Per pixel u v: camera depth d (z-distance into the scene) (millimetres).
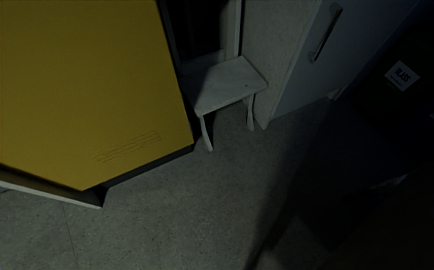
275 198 689
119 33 263
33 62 244
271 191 698
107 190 661
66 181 473
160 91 381
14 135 311
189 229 628
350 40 518
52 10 213
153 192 669
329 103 885
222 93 563
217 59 672
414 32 584
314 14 380
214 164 726
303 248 628
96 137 400
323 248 632
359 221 675
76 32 239
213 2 696
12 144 323
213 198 674
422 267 177
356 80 801
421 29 623
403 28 611
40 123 316
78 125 354
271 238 634
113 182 646
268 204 678
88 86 303
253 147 766
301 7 397
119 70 306
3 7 194
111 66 294
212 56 651
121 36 267
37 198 636
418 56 602
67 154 401
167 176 695
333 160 766
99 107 344
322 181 727
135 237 608
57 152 383
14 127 301
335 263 295
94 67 284
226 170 719
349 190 720
